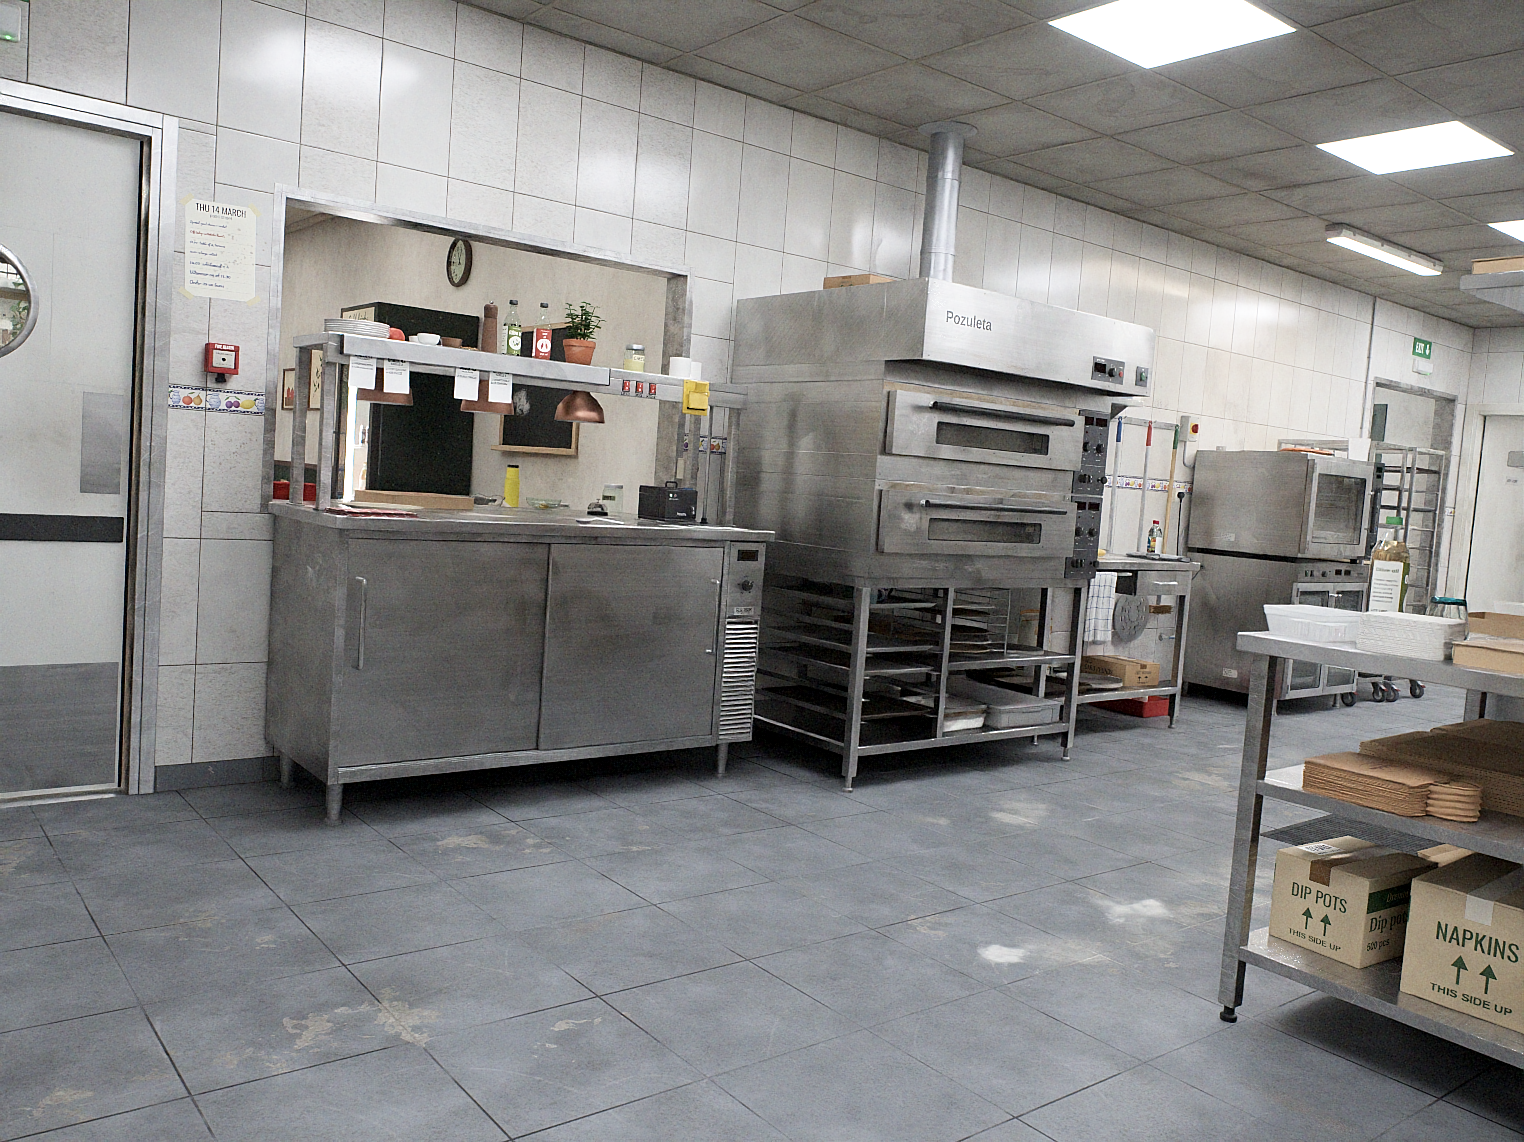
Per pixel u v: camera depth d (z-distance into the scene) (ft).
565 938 9.594
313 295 30.725
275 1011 8.011
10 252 11.568
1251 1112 7.605
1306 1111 7.668
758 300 16.143
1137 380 16.297
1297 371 26.172
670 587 13.965
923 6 13.034
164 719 12.682
